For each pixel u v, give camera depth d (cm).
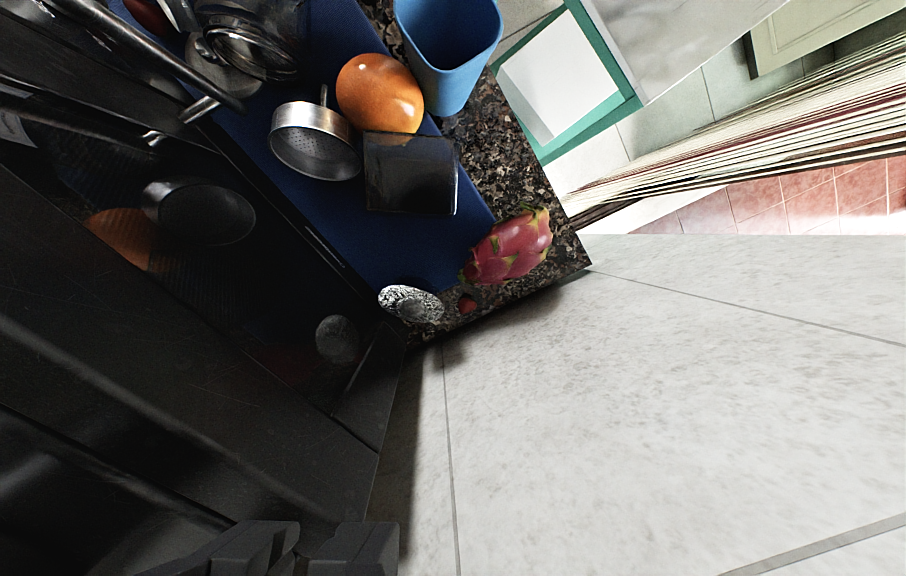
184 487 8.8
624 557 10.1
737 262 23.1
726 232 129.3
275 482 9.3
